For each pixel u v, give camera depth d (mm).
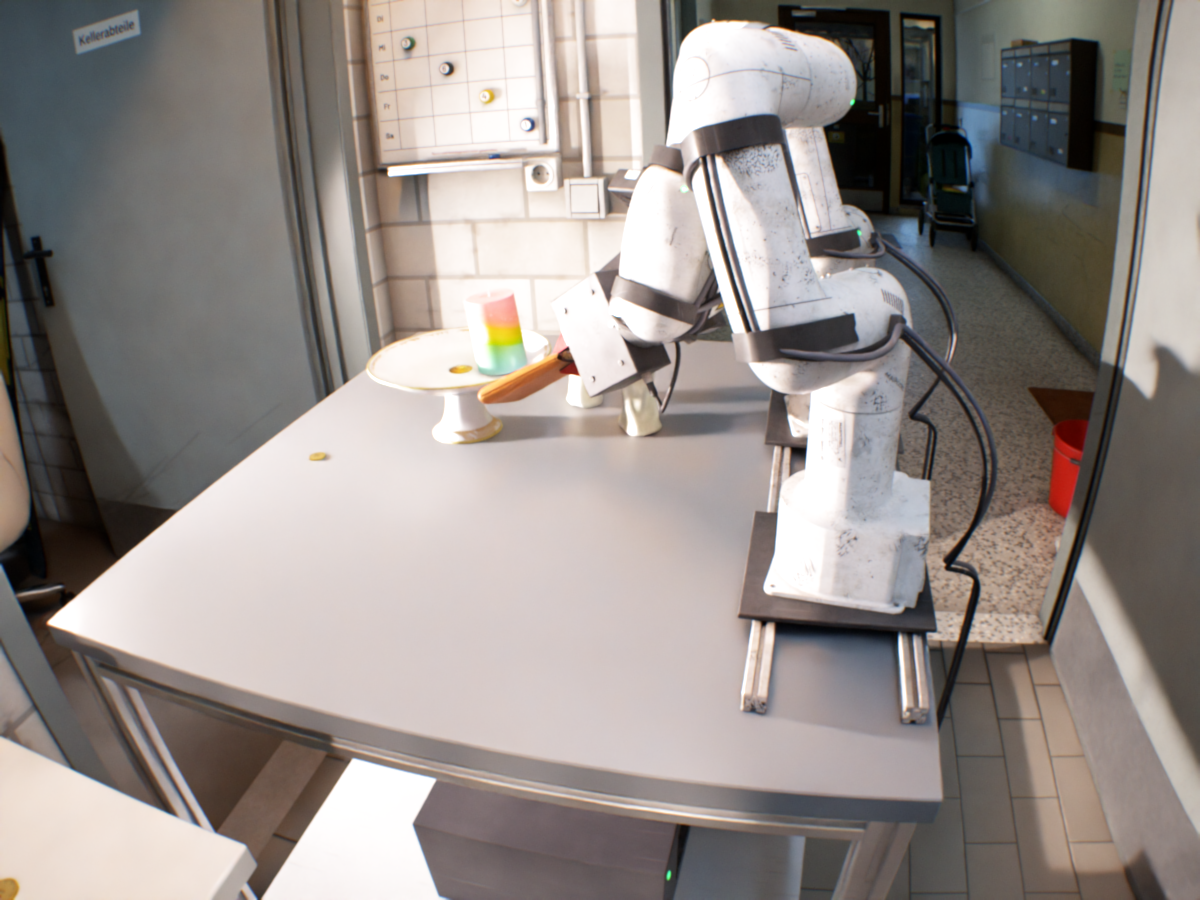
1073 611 1565
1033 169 4435
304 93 1452
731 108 490
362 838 1117
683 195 635
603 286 802
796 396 990
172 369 1851
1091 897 1076
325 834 1120
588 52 1421
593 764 552
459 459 1021
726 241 510
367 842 1110
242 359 1777
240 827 1369
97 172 1649
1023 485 2458
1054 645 1656
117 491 2125
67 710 881
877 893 563
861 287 564
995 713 1550
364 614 728
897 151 7197
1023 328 4034
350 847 1099
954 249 5963
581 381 1140
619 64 1419
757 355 527
